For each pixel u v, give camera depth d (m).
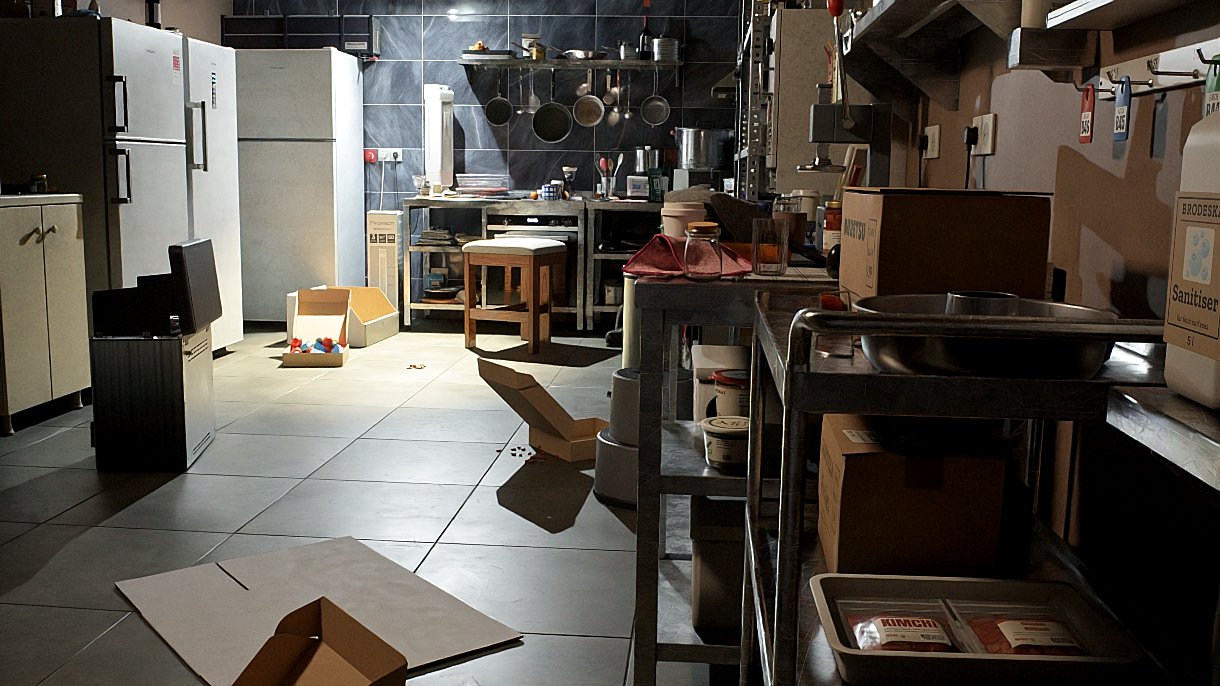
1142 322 1.013
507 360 6.302
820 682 1.239
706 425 2.051
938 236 1.391
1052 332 1.016
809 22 3.284
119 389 3.804
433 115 7.581
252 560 2.990
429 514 3.454
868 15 2.461
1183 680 1.230
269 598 2.732
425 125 7.635
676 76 7.632
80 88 4.942
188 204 5.783
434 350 6.610
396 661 1.611
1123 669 1.196
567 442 4.115
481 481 3.834
